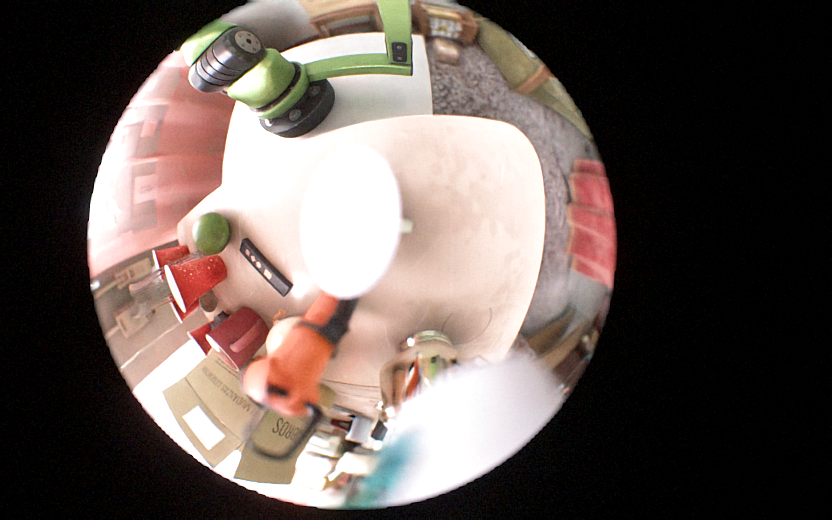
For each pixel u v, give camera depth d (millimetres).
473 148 104
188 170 324
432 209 132
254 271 209
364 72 152
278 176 160
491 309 137
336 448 317
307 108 215
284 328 153
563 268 515
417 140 118
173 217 336
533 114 316
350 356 208
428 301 155
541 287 647
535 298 683
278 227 177
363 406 269
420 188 130
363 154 84
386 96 214
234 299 251
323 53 193
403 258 150
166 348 239
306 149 144
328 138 136
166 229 300
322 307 122
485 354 153
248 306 241
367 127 125
